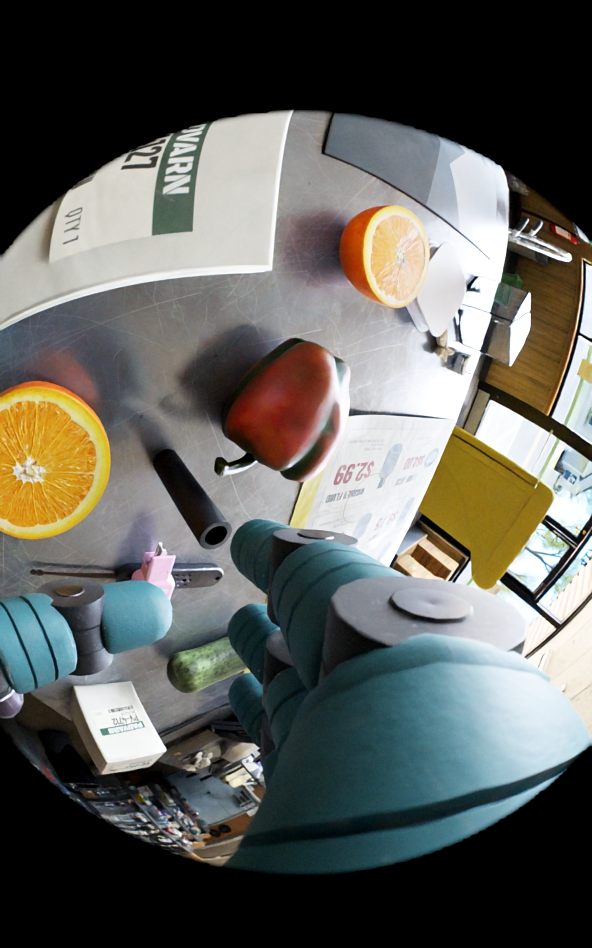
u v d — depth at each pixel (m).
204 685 0.321
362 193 0.154
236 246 0.060
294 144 0.100
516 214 1.684
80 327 0.116
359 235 0.141
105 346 0.131
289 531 0.094
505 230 0.276
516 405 2.807
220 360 0.182
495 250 0.291
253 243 0.062
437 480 1.762
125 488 0.187
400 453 0.400
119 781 2.418
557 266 1.707
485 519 1.541
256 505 0.285
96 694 0.256
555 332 2.120
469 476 1.613
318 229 0.161
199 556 0.272
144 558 0.212
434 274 0.225
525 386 2.616
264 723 0.093
